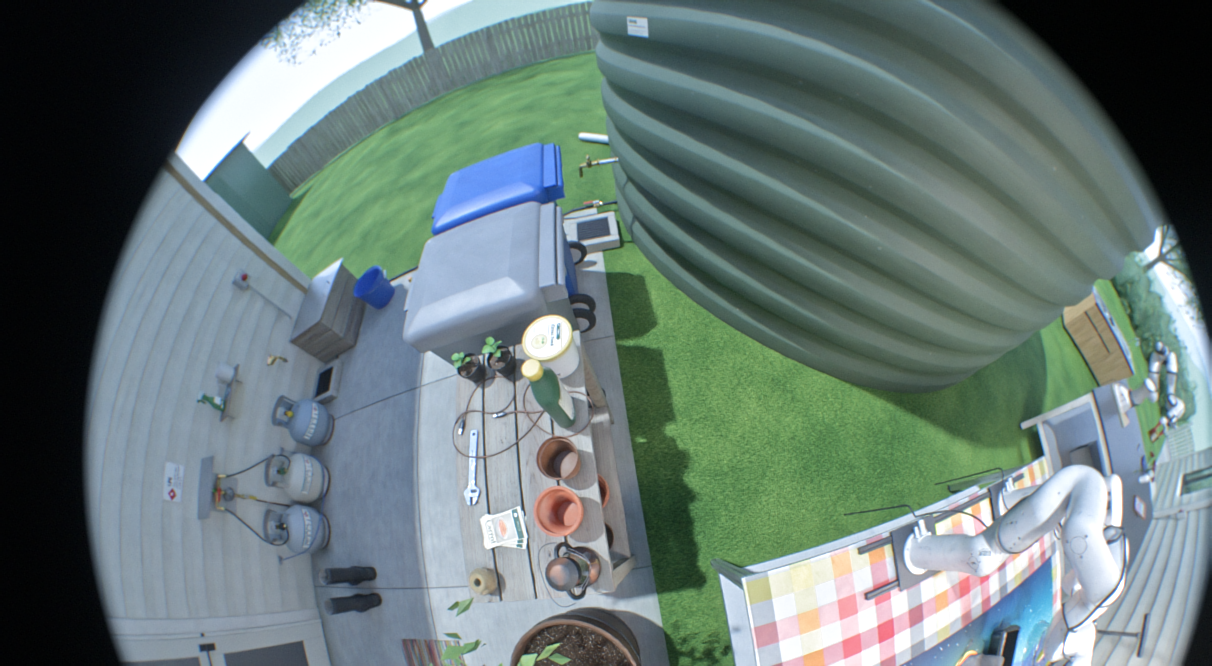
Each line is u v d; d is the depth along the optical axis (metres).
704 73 0.598
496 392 0.896
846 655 0.741
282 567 1.247
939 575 0.767
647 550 1.512
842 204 0.780
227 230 0.597
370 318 1.903
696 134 0.857
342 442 1.694
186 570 0.487
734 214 1.092
